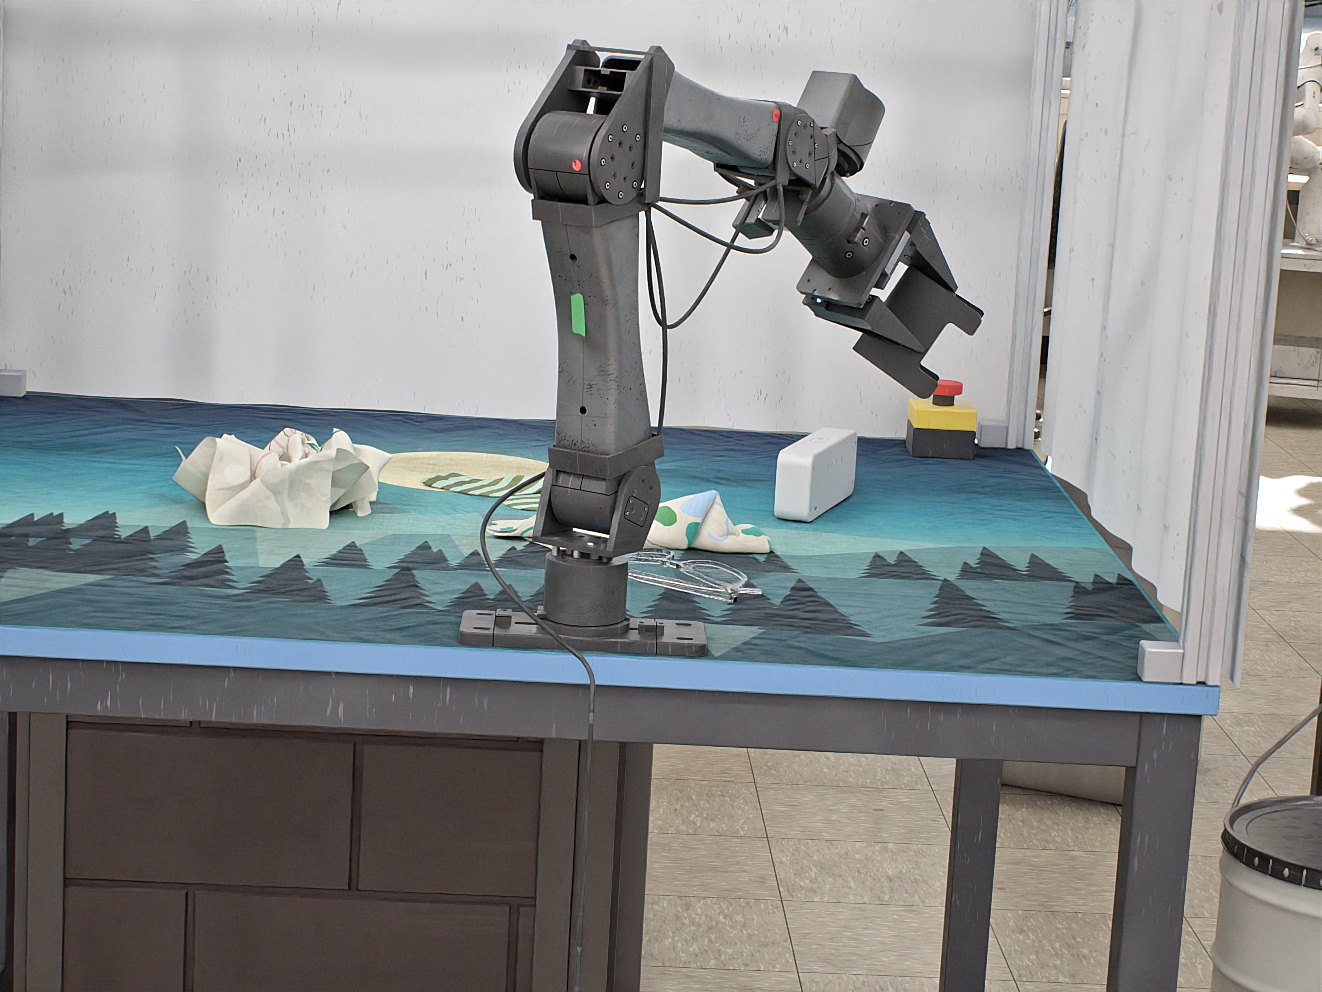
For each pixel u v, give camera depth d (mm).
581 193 2137
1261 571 6909
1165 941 2266
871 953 4141
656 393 3242
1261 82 2135
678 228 3211
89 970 3659
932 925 4274
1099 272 2963
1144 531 2596
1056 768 4971
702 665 2209
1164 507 2539
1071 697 2218
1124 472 2759
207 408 3202
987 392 3265
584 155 2118
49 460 2854
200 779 3617
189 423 3102
